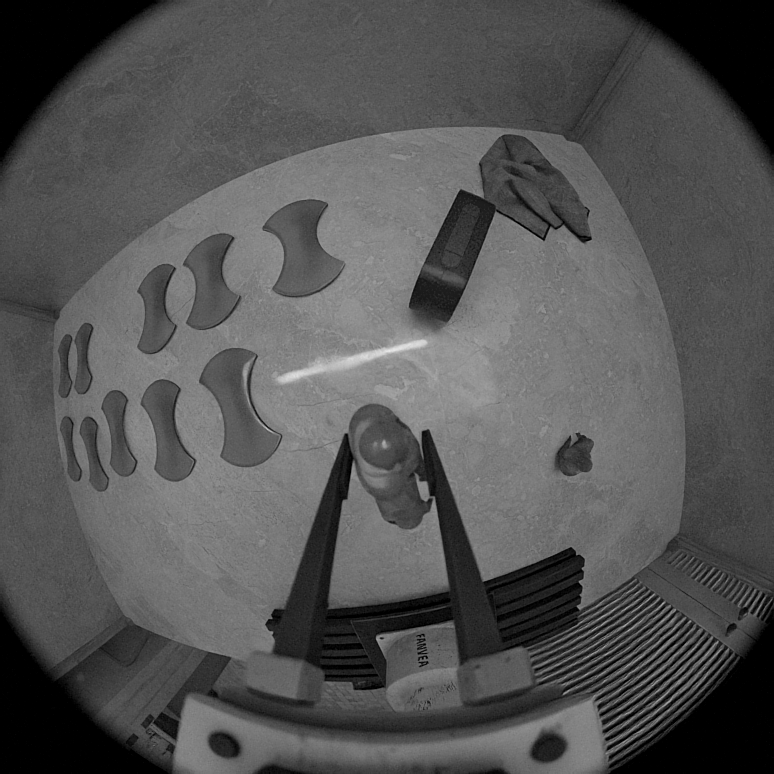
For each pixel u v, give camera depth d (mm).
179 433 320
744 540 112
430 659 195
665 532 288
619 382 304
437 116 300
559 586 256
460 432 309
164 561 313
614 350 306
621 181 282
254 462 305
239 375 309
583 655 344
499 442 307
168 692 305
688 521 264
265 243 325
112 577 316
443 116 301
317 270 311
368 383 314
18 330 214
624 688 167
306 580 59
